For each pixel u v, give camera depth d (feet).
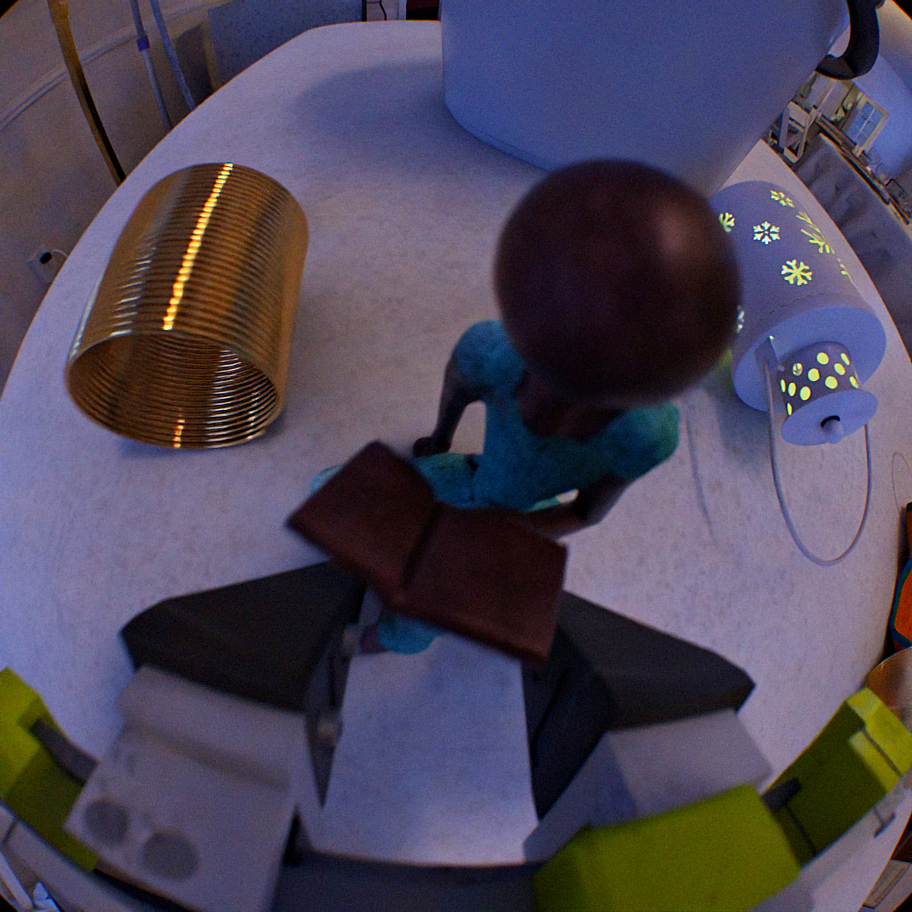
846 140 4.572
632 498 0.406
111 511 0.343
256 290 0.266
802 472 0.446
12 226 1.403
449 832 0.273
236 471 0.377
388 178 0.554
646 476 0.416
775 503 0.423
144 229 0.214
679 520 0.403
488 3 0.317
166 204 0.224
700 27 0.214
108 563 0.323
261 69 0.834
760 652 0.355
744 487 0.426
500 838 0.272
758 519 0.413
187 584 0.332
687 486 0.418
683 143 0.444
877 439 0.504
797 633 0.365
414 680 0.329
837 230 0.877
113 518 0.341
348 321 0.447
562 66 0.378
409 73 0.782
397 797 0.284
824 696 0.331
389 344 0.440
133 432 0.323
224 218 0.245
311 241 0.490
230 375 0.404
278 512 0.368
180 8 1.672
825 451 0.466
